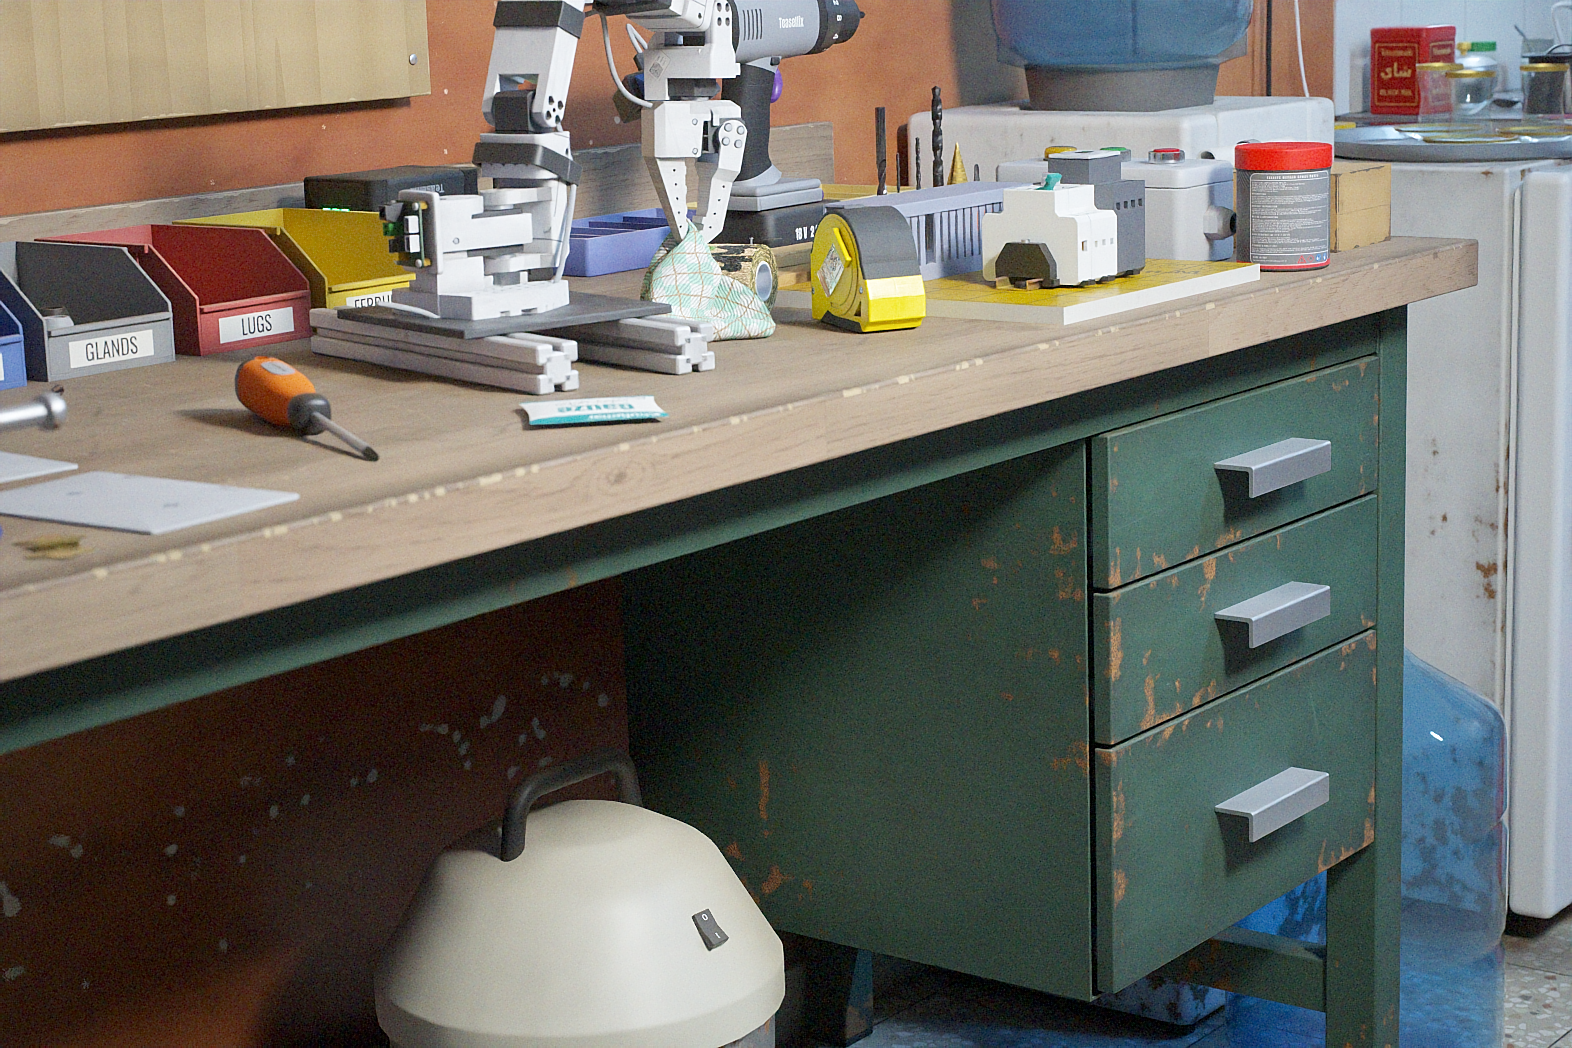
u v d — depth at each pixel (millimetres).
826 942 2889
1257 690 2277
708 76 1997
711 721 2334
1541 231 2947
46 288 2003
